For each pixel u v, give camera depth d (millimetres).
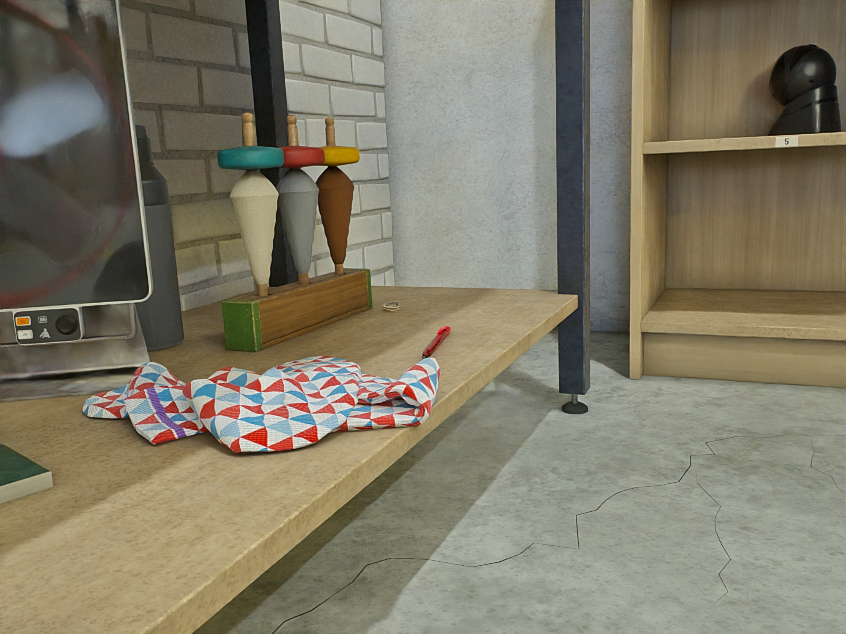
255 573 432
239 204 876
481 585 723
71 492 513
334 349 874
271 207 885
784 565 737
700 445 1039
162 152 1159
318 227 1564
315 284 980
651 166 1375
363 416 611
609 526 826
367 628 665
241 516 466
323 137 1566
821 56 1347
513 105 1701
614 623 657
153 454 575
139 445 595
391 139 1825
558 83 1098
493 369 799
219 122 1270
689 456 1004
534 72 1670
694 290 1594
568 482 940
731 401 1212
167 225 902
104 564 417
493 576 737
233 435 564
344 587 729
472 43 1709
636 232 1301
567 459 1010
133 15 1096
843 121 1463
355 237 1703
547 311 1033
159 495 502
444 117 1766
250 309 867
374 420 604
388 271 1862
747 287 1581
